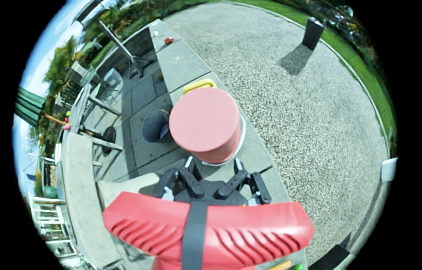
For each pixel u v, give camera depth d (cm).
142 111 130.8
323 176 56.3
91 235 8.7
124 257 75.9
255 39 113.4
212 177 37.1
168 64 61.2
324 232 36.5
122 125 135.3
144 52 184.0
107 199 24.8
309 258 29.4
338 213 36.9
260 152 35.5
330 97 68.9
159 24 111.0
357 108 50.9
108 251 9.2
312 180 59.2
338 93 65.7
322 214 45.5
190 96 23.8
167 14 272.1
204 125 21.0
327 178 54.2
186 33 156.9
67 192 9.4
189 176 13.6
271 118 81.7
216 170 37.4
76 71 106.9
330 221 38.3
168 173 14.8
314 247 33.8
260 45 107.8
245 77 97.8
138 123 126.8
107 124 149.6
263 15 139.7
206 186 12.7
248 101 90.3
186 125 21.9
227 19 150.3
